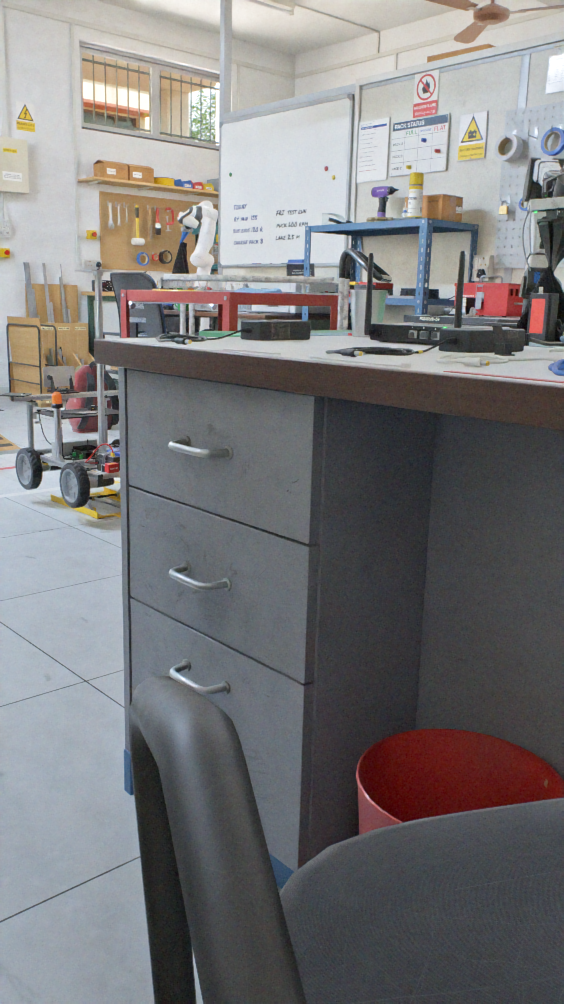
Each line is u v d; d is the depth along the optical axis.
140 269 7.363
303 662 1.084
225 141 5.373
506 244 3.970
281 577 1.094
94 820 1.403
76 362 6.855
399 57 7.145
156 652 1.352
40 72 6.502
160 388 1.244
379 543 1.129
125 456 1.341
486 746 1.139
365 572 1.122
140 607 1.371
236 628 1.182
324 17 6.942
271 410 1.065
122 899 1.222
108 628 2.209
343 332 2.312
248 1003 0.236
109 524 3.205
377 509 1.113
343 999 0.482
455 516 1.155
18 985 1.066
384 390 0.880
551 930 0.531
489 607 1.133
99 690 1.863
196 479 1.207
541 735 1.098
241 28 7.282
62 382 3.624
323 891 0.571
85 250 7.017
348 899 0.561
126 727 1.456
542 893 0.566
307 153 4.854
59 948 1.127
